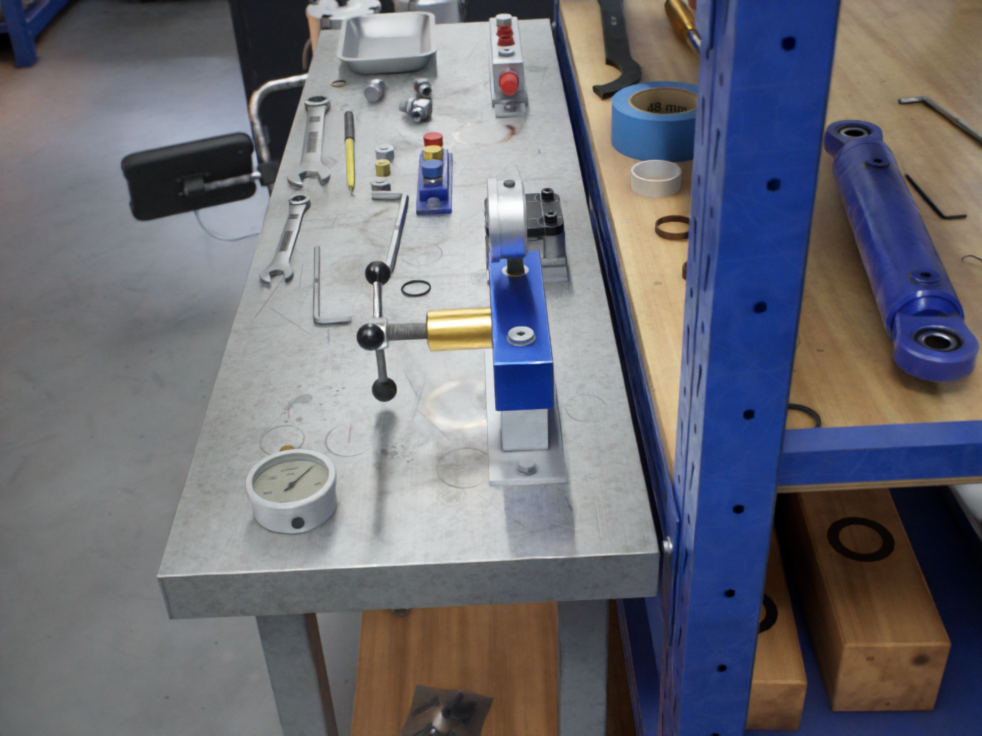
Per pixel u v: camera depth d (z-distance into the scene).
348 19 1.743
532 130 1.441
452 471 0.898
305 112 1.523
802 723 1.073
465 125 1.463
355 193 1.314
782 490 0.825
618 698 1.601
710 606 0.775
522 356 0.852
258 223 3.197
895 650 1.030
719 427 0.688
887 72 1.442
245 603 0.834
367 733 1.401
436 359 1.028
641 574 0.826
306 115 1.514
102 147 3.686
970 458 0.743
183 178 2.552
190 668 1.887
